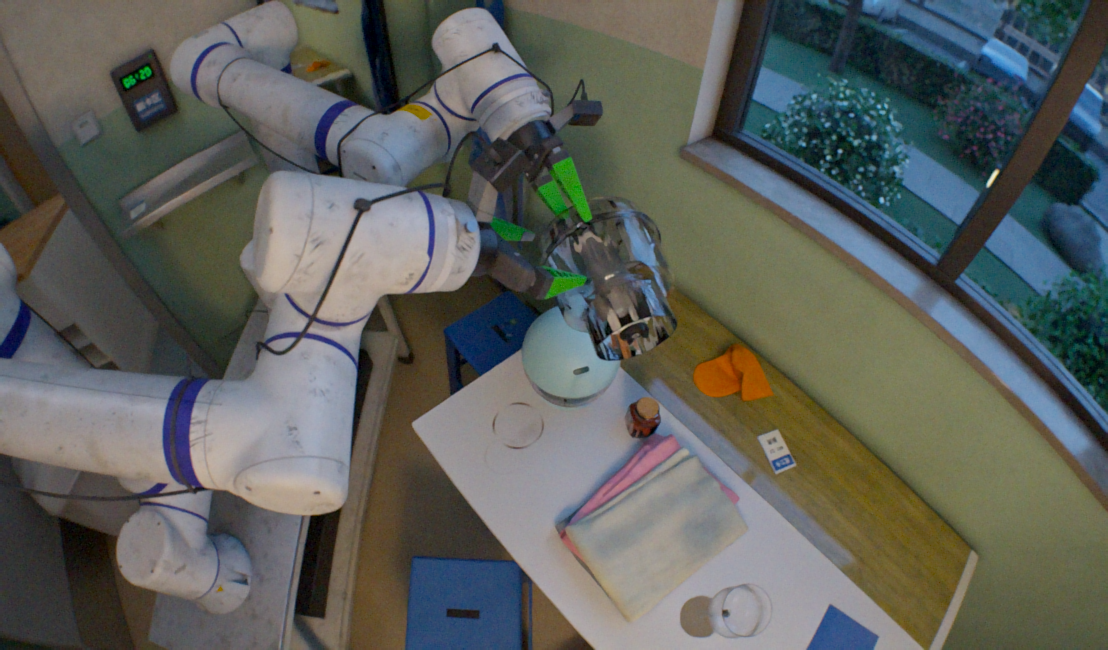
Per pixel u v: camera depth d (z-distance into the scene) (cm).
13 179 123.2
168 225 117.3
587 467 86.4
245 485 28.1
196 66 56.0
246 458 28.6
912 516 76.4
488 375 99.1
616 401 95.8
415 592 93.3
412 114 56.0
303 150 94.4
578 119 58.7
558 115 57.2
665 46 78.6
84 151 81.2
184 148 107.1
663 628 67.2
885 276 66.7
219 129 112.4
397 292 39.2
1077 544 44.9
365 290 36.0
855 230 74.3
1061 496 47.7
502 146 40.4
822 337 86.8
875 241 72.7
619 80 93.1
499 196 153.1
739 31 72.9
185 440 27.3
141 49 78.0
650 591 68.9
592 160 116.4
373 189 34.0
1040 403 49.8
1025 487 55.0
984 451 62.0
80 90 70.4
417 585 94.4
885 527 75.6
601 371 81.9
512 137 55.4
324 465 31.0
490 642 87.1
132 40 74.3
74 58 63.6
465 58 51.5
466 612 91.1
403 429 167.7
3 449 20.8
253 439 29.3
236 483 28.5
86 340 134.3
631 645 65.4
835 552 73.5
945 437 69.4
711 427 91.7
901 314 68.4
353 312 37.7
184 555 61.0
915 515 76.5
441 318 202.1
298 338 30.9
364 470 134.7
